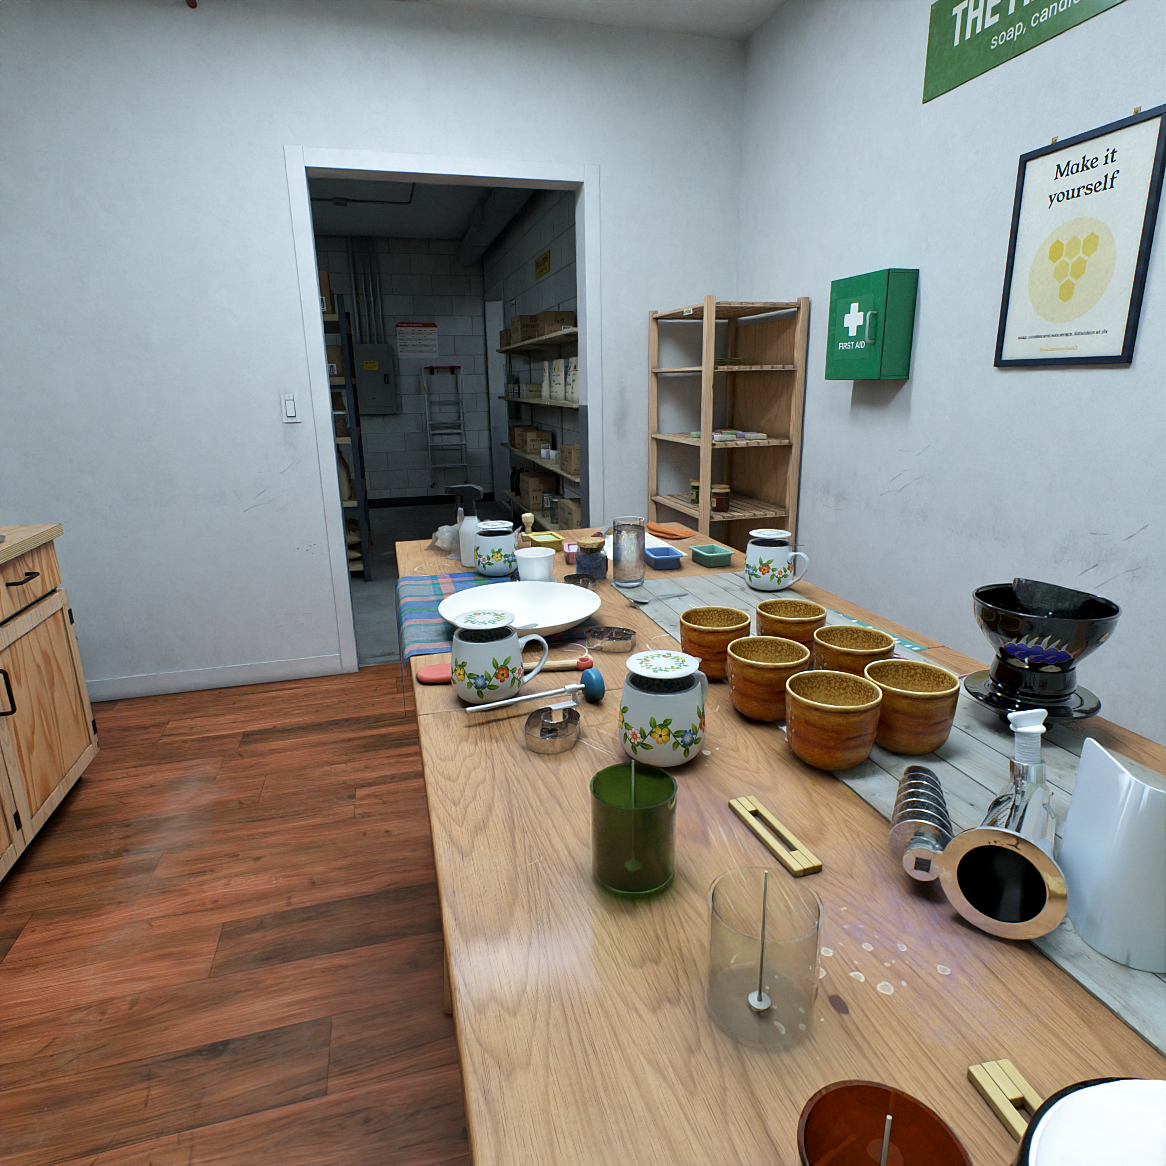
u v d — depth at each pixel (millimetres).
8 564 2056
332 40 2823
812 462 3011
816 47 2747
